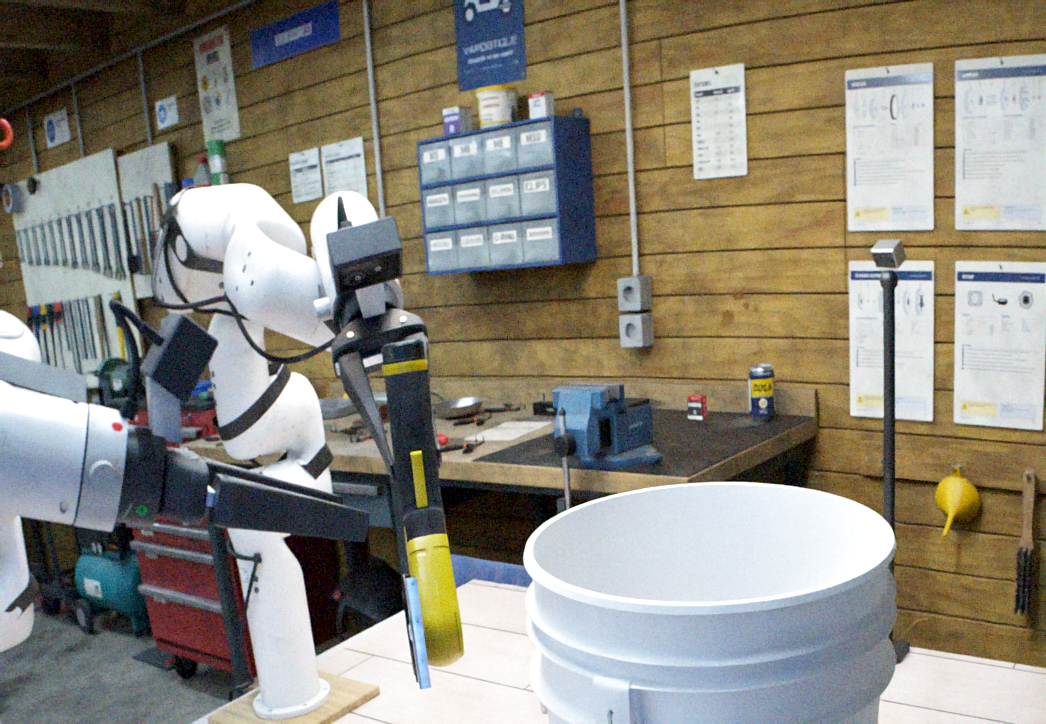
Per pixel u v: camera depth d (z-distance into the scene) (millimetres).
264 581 1364
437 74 2733
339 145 3002
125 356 3902
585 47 2465
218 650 3321
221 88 3231
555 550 839
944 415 2269
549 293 2750
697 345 2554
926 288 2196
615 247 2596
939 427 2283
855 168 2196
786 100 2238
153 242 3468
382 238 837
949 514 2246
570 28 2471
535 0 2498
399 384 810
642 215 2526
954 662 1503
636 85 2427
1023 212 2033
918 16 2027
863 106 2143
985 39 1971
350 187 3025
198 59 3255
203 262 1103
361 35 2838
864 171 2187
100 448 617
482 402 2962
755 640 662
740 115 2300
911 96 2082
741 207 2379
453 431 2568
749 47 2244
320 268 942
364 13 2778
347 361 876
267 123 3159
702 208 2452
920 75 2058
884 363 1406
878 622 742
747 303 2444
